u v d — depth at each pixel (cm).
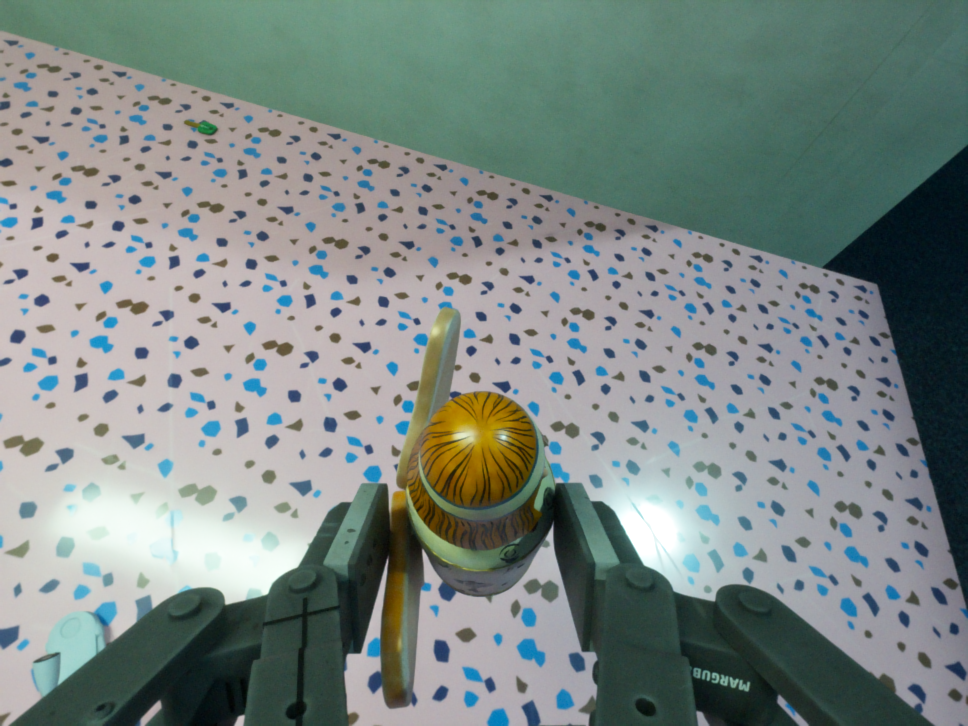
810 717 6.6
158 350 54.1
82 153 66.8
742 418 61.6
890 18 73.1
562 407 58.4
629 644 6.9
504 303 65.0
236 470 48.9
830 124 87.6
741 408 62.3
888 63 77.9
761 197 102.8
